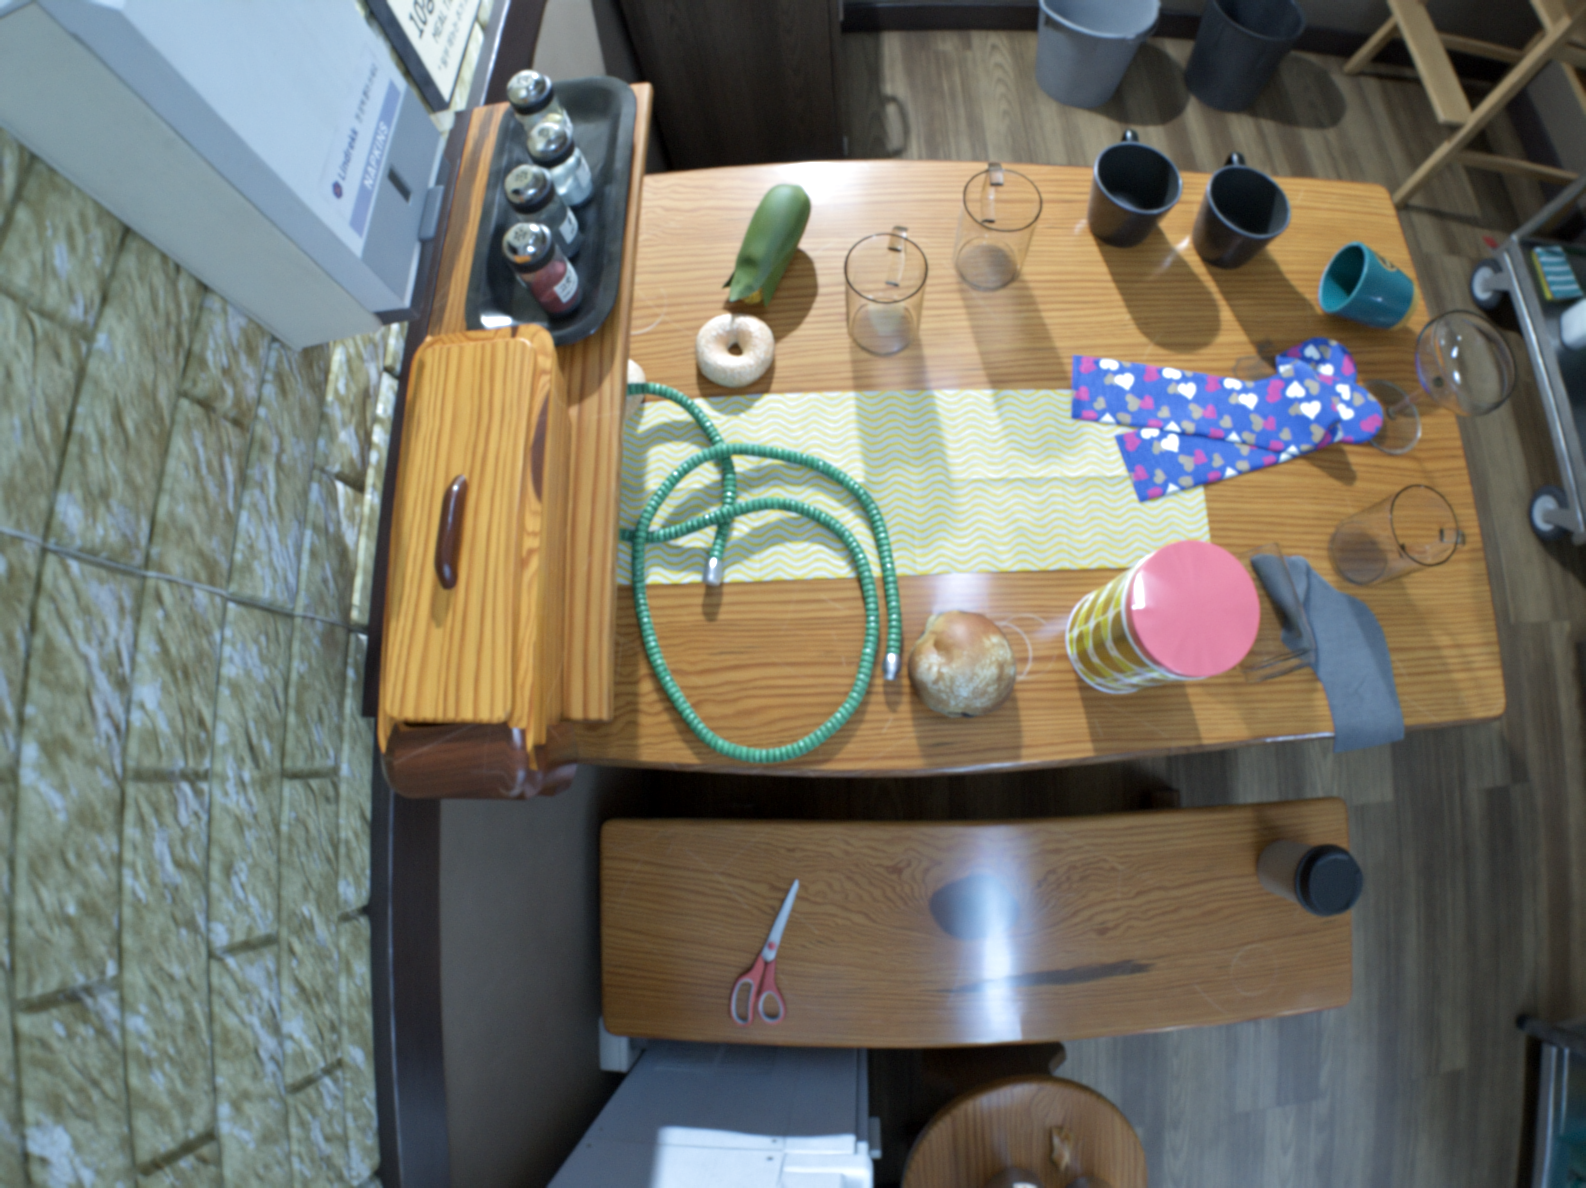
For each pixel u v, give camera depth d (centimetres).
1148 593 55.5
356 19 36.4
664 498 77.0
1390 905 129.9
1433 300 156.6
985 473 78.0
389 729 47.7
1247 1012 91.8
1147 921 95.7
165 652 37.3
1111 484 76.9
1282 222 74.7
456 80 68.6
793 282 84.2
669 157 164.8
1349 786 135.7
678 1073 104.5
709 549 78.1
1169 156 168.3
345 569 55.3
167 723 37.1
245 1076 38.8
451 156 67.7
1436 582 72.5
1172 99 172.2
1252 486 76.1
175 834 36.8
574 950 98.0
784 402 81.0
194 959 36.7
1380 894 130.5
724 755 73.8
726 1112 92.1
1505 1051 120.3
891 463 78.9
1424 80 138.6
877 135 173.6
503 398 51.0
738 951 98.4
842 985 96.7
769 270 79.7
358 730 56.0
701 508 79.1
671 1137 84.7
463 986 68.1
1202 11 156.3
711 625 76.5
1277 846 94.0
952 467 78.4
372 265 40.6
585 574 57.6
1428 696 70.0
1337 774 136.4
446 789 46.6
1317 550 74.2
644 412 81.8
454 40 67.2
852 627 75.6
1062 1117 89.0
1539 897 126.7
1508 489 145.7
